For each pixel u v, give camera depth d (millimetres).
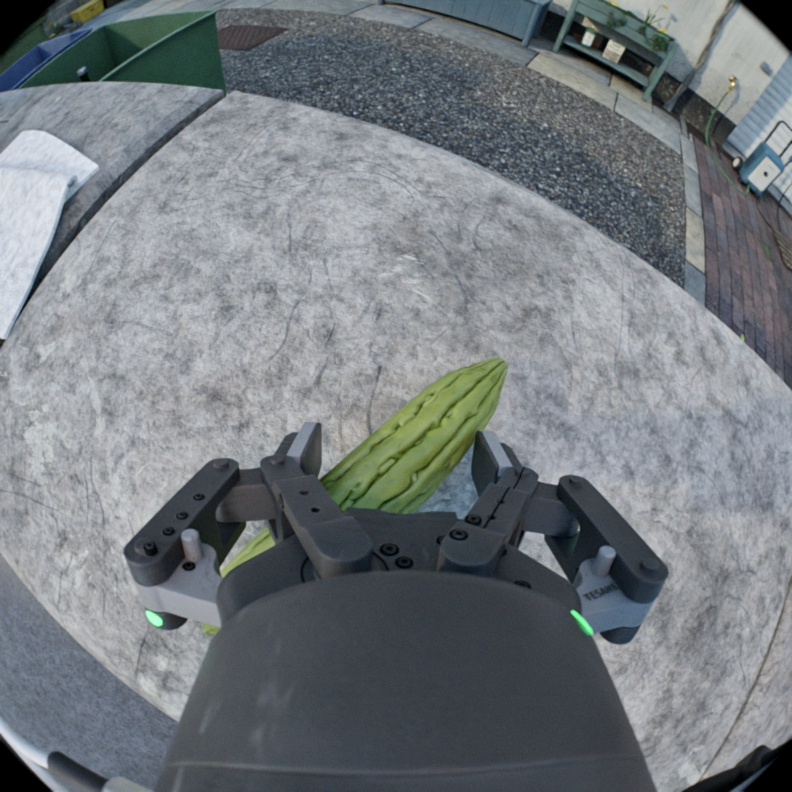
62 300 203
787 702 156
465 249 239
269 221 232
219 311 211
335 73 1718
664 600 187
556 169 1619
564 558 120
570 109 1848
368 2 2189
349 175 251
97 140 253
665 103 2140
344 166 253
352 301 220
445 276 231
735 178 2016
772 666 173
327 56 1786
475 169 266
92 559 164
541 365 220
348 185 247
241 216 231
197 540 90
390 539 99
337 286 222
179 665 154
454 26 2105
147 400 193
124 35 599
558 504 127
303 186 244
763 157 1653
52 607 151
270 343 209
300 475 126
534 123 1730
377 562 89
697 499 207
